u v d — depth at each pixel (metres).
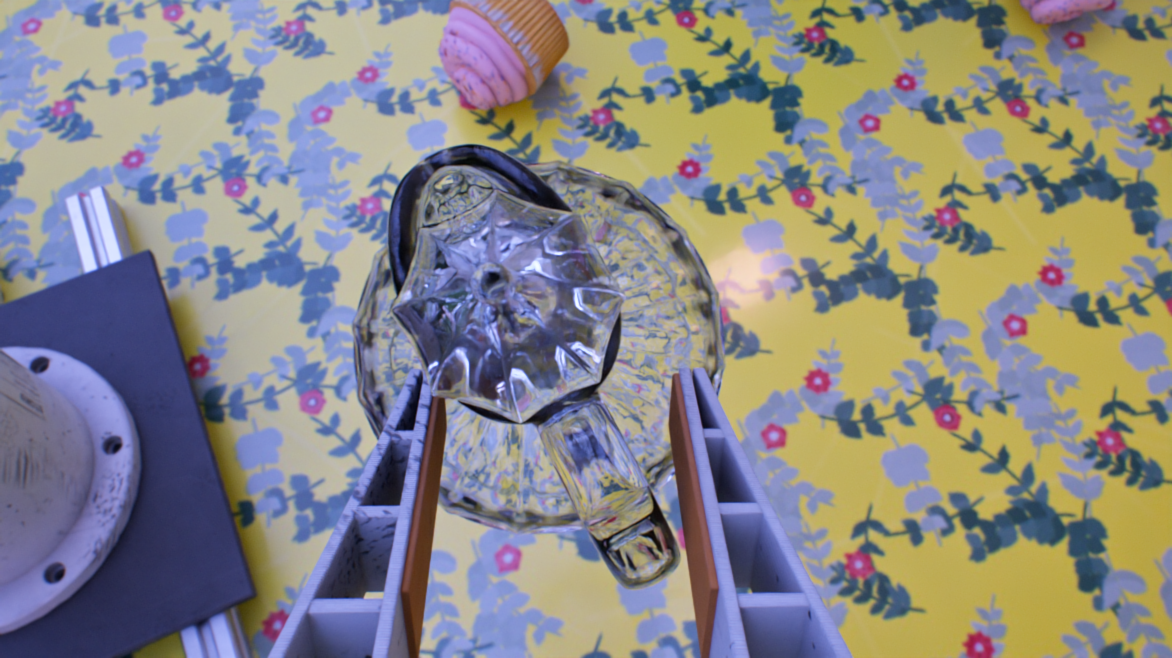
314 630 0.115
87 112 0.542
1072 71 0.543
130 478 0.415
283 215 0.511
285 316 0.486
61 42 0.564
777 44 0.555
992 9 0.563
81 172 0.525
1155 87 0.537
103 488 0.412
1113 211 0.504
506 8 0.491
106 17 0.572
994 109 0.533
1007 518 0.437
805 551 0.432
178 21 0.570
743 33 0.558
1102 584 0.424
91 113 0.542
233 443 0.458
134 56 0.559
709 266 0.494
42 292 0.464
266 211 0.513
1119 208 0.504
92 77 0.553
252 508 0.445
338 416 0.463
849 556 0.431
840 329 0.478
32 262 0.502
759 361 0.471
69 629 0.397
